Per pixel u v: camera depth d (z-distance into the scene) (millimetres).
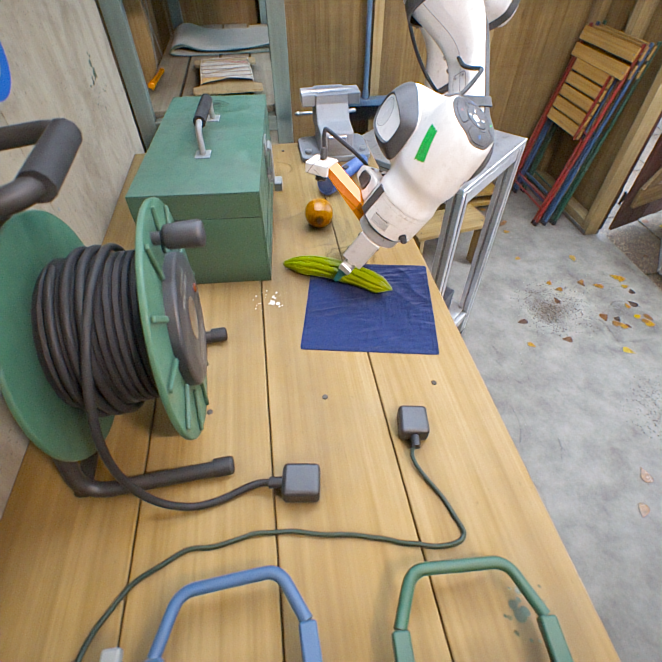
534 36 2178
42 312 367
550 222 2407
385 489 482
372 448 516
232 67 1297
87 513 464
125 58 1055
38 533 450
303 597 410
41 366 371
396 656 350
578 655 379
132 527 454
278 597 410
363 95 2124
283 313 676
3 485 474
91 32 882
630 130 1954
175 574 423
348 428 535
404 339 636
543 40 2198
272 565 429
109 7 980
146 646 384
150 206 391
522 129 2534
